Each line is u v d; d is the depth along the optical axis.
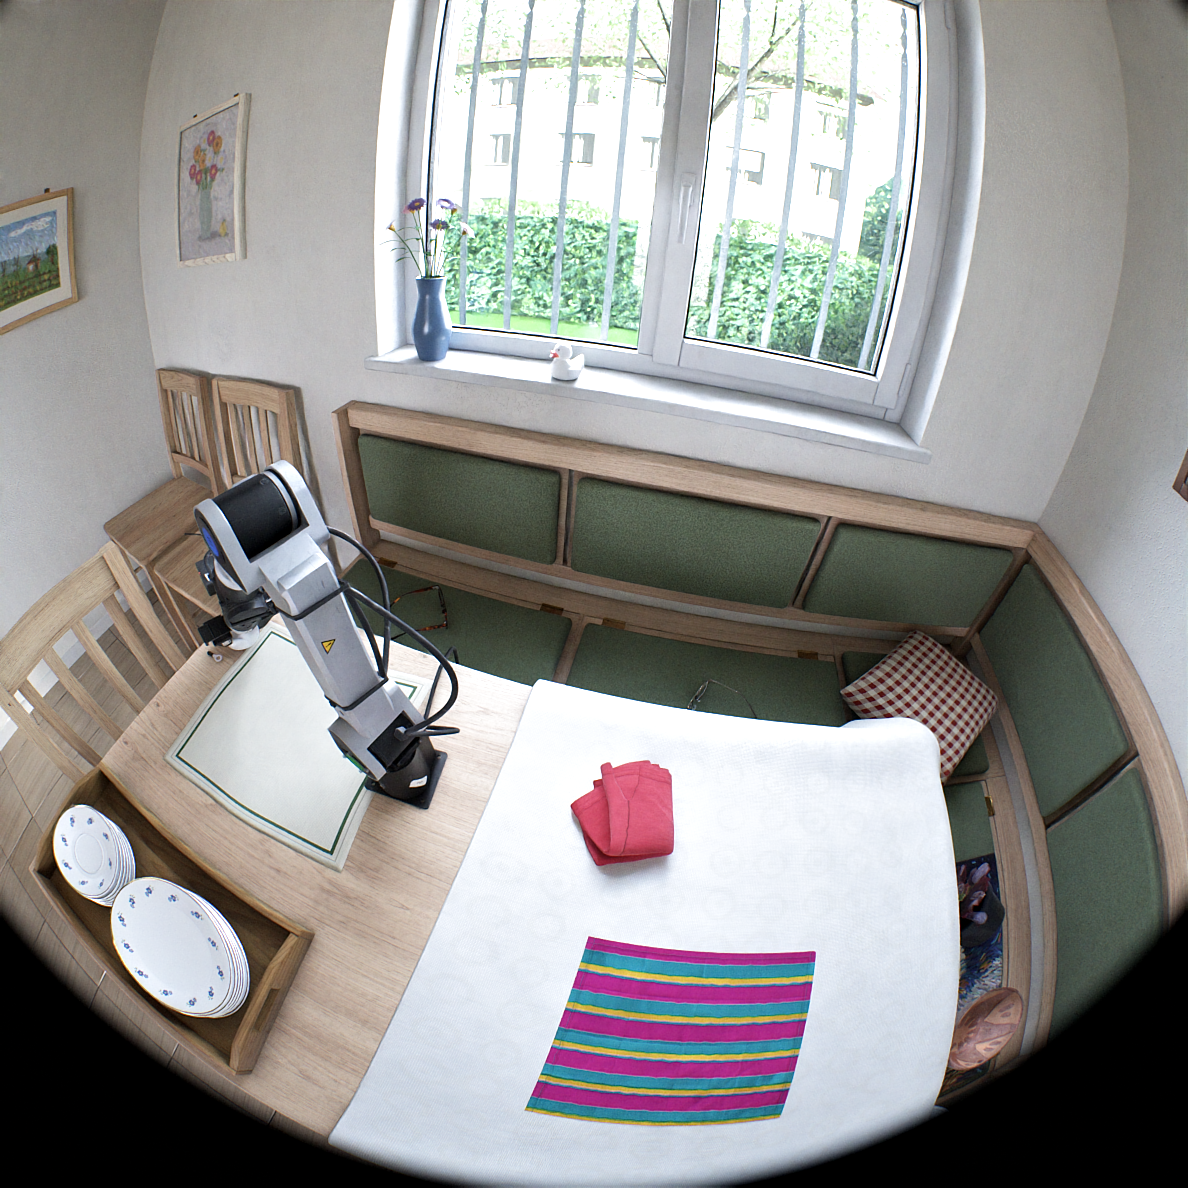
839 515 0.937
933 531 0.895
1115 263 0.532
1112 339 0.597
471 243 0.969
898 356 0.904
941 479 0.897
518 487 1.070
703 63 0.725
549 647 1.044
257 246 1.023
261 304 1.105
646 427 1.018
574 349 1.105
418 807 0.443
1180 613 0.305
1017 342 0.715
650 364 1.080
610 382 1.024
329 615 0.329
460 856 0.394
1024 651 0.724
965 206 0.676
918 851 0.355
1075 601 0.609
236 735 0.456
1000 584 0.916
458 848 0.403
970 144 0.610
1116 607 0.502
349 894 0.313
